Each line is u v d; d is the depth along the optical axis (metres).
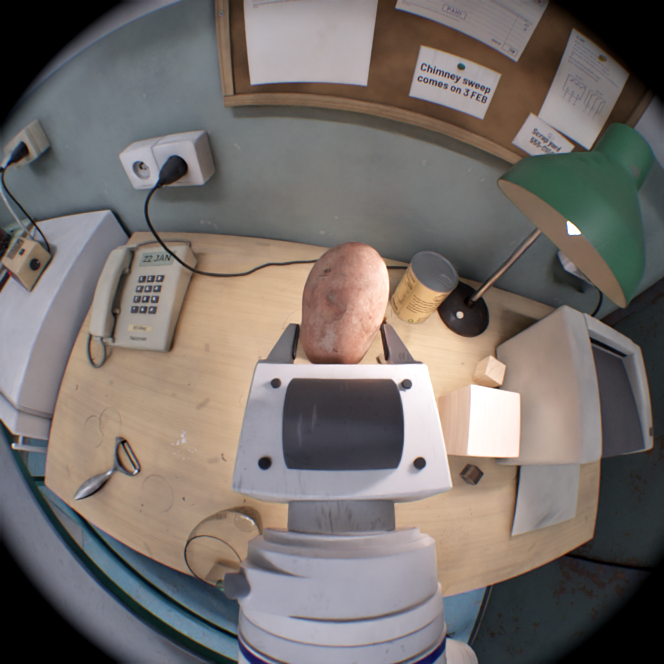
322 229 0.454
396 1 0.091
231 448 0.318
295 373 0.135
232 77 0.182
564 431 0.220
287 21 0.121
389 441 0.094
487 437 0.271
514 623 0.332
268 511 0.287
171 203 0.399
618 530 0.231
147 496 0.260
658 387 0.270
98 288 0.306
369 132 0.267
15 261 0.221
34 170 0.207
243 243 0.472
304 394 0.104
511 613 0.380
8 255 0.223
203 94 0.207
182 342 0.372
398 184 0.339
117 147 0.253
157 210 0.414
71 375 0.306
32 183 0.236
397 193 0.355
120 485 0.255
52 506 0.548
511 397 0.298
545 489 0.310
